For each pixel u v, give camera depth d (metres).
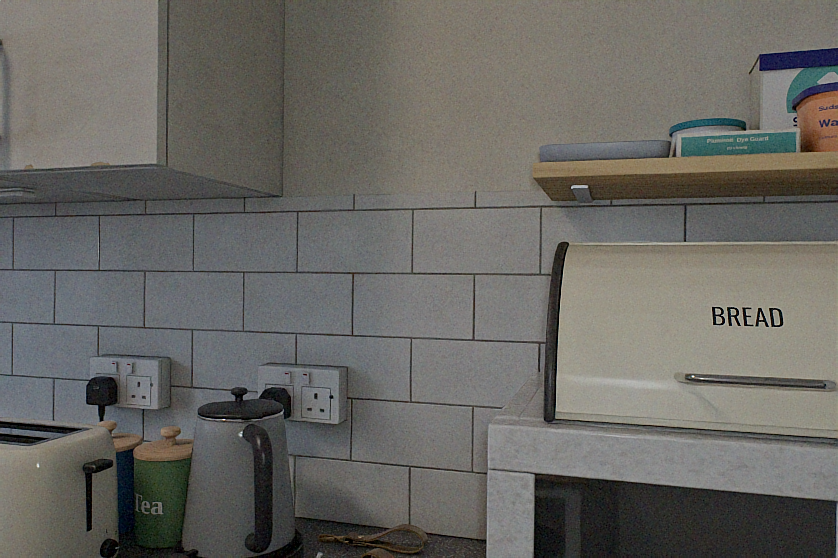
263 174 1.060
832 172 0.704
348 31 1.089
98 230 1.225
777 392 0.575
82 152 0.849
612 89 0.971
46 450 0.814
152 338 1.190
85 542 0.852
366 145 1.080
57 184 1.003
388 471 1.063
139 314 1.198
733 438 0.577
